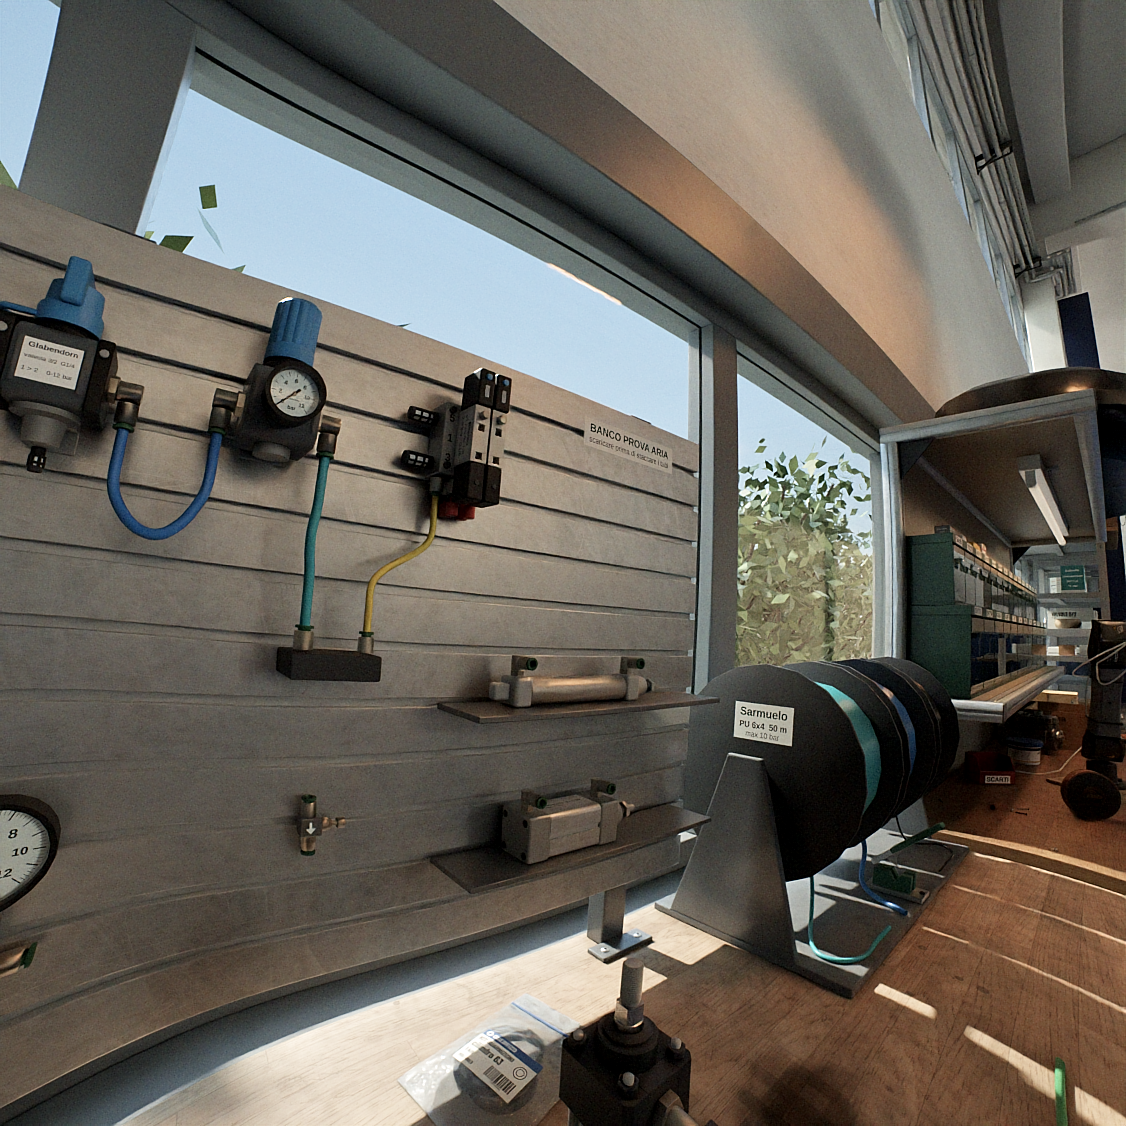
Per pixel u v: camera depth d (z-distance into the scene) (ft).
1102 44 16.405
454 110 2.288
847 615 29.089
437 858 1.573
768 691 2.363
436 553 1.700
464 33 2.147
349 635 1.500
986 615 3.965
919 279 7.222
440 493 1.698
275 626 1.369
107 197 1.524
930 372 6.888
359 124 2.170
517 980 1.803
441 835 1.614
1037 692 4.661
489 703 1.726
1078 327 22.754
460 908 1.623
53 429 0.956
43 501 1.037
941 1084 1.371
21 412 0.926
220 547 1.293
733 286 3.597
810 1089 1.330
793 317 3.945
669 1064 0.798
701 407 3.754
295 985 1.698
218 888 1.205
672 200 3.060
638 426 2.352
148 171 1.602
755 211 3.845
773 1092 1.322
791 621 19.138
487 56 2.226
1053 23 14.747
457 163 2.463
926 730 2.691
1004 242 18.930
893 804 2.256
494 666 1.801
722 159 3.619
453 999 1.658
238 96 2.168
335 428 1.368
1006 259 18.445
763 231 3.801
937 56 12.566
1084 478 4.676
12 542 1.013
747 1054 1.454
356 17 1.839
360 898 1.422
